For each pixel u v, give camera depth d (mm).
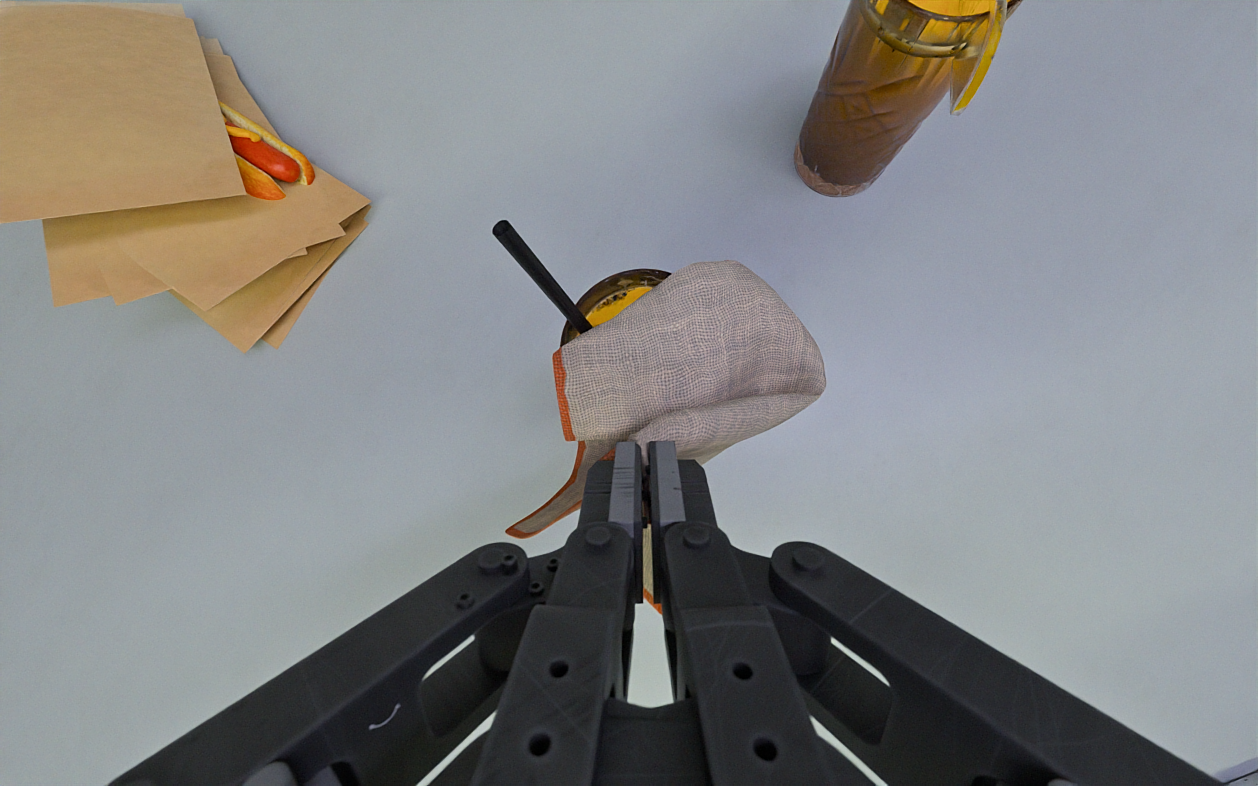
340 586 341
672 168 345
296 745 58
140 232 296
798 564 80
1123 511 296
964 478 307
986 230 319
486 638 83
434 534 338
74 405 375
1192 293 304
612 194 347
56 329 383
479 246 354
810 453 318
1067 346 308
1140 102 317
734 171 340
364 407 351
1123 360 304
